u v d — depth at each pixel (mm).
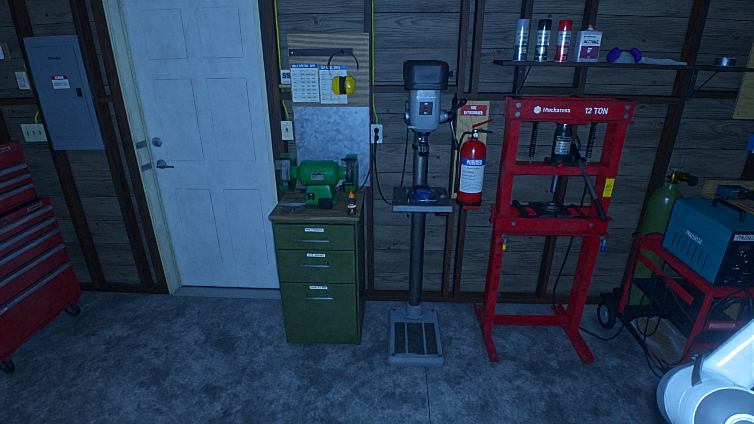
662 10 2107
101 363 2250
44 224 2320
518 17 2164
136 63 2373
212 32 2284
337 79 2167
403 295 2839
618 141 1967
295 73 2244
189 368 2228
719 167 2433
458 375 2183
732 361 523
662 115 2329
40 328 2325
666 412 539
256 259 2878
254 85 2397
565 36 1953
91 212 2774
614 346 2374
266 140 2421
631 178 2492
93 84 2328
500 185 2139
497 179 2539
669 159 2343
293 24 2234
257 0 2113
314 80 2255
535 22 2170
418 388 2100
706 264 1781
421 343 2343
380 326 2580
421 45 2248
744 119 2308
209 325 2586
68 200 2646
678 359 2036
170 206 2746
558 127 1996
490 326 2451
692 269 1897
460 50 2167
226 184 2661
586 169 2037
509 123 1980
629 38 2173
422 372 2206
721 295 1689
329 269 2195
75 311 2639
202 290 2956
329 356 2326
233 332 2523
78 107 2383
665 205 2190
